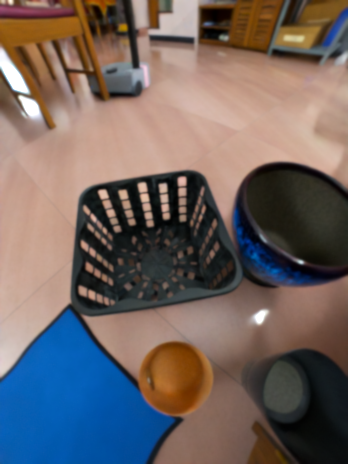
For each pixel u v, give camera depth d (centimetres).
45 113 85.8
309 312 41.1
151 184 42.9
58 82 148.3
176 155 73.3
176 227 55.2
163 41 240.1
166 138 80.1
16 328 41.1
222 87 114.8
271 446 22.0
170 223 53.2
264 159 71.0
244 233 30.5
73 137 86.0
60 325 41.4
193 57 169.1
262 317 41.5
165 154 73.9
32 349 38.1
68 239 54.7
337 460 19.5
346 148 76.6
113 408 32.3
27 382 34.4
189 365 36.9
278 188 42.8
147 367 34.7
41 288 46.8
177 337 40.2
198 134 81.2
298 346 37.3
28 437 30.0
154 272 48.2
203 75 130.7
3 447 29.7
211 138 79.2
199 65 149.1
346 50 164.2
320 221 40.3
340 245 34.5
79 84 136.4
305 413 25.0
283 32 159.2
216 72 135.7
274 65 154.2
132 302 27.5
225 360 37.2
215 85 117.0
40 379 34.8
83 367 36.5
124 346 39.4
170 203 47.7
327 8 166.7
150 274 48.1
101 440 29.5
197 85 117.1
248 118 89.4
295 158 71.5
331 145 77.6
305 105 101.7
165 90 113.0
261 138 79.2
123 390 34.2
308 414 24.6
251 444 28.9
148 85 113.2
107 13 320.1
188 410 25.5
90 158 75.2
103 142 81.2
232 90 111.7
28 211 61.6
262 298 43.8
